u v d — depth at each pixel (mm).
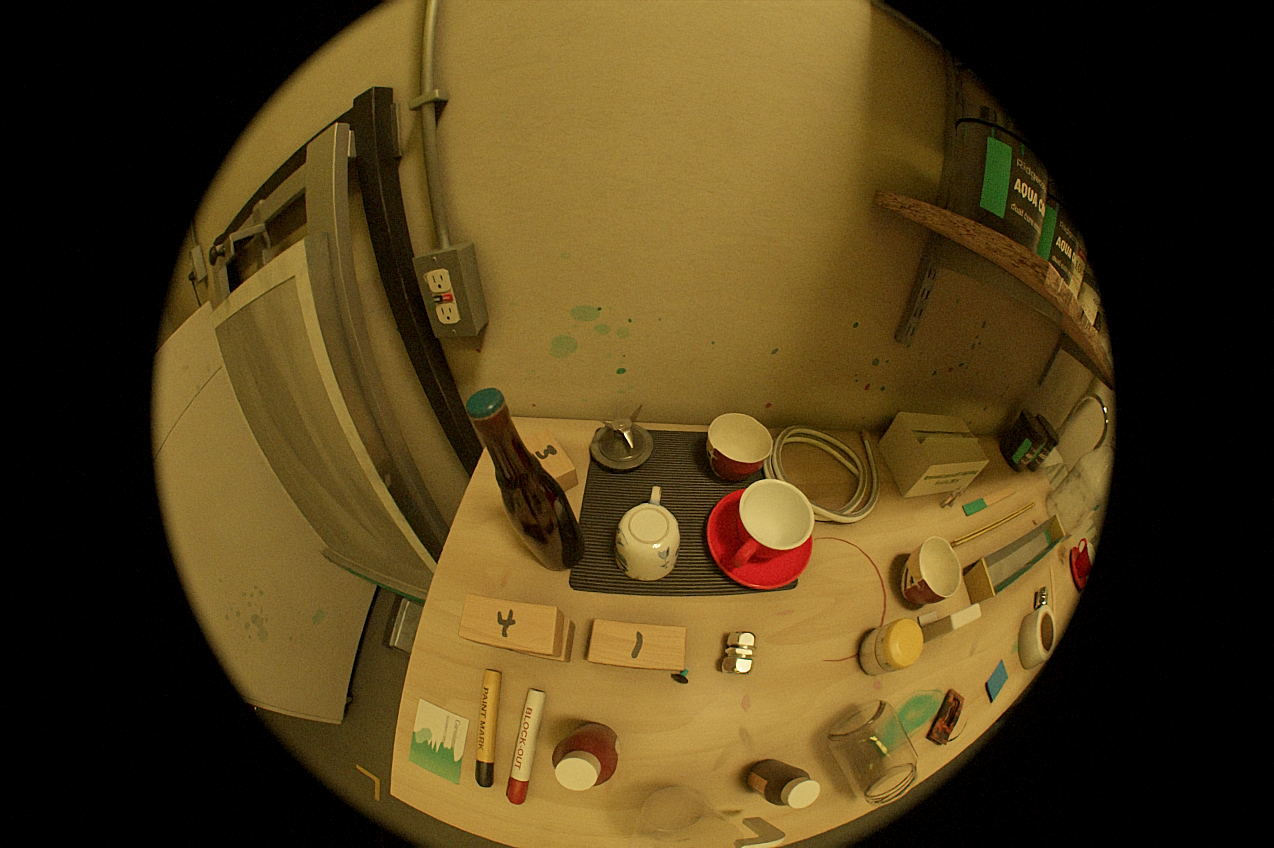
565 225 314
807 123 203
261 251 211
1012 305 260
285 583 456
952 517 339
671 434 492
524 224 311
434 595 289
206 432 249
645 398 483
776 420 499
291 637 393
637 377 457
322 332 238
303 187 178
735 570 319
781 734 180
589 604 303
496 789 129
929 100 116
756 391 461
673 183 276
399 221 276
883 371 411
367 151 186
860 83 144
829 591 297
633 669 250
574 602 304
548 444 426
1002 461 411
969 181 105
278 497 507
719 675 241
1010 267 99
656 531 299
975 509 335
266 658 248
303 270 194
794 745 166
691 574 328
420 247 321
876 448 467
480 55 154
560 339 420
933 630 194
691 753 178
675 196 286
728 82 187
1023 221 73
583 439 486
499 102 204
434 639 249
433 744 152
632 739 192
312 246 190
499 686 218
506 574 322
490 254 336
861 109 169
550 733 192
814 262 318
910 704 155
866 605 273
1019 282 126
